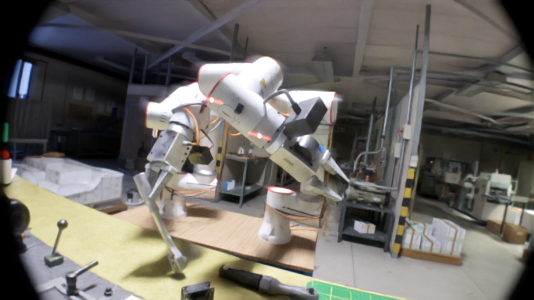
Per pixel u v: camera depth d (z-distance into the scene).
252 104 0.429
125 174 5.153
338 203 5.339
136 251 0.639
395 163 3.181
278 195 0.985
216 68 0.536
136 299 0.373
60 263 0.408
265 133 0.435
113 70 7.360
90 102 6.815
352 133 12.183
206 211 1.269
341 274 2.190
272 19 3.551
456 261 2.575
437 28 2.970
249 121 0.430
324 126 0.837
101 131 6.811
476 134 7.976
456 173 7.183
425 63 2.554
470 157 10.652
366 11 2.653
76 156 6.398
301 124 0.371
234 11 3.071
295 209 0.954
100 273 0.504
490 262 2.697
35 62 5.003
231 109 0.427
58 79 5.729
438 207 6.418
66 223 0.424
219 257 0.691
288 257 0.873
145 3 3.370
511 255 2.936
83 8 3.511
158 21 3.987
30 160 2.351
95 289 0.370
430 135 11.165
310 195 0.919
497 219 4.504
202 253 0.698
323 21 3.396
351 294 0.579
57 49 5.340
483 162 10.130
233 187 4.332
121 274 0.520
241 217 1.252
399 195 2.847
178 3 3.330
